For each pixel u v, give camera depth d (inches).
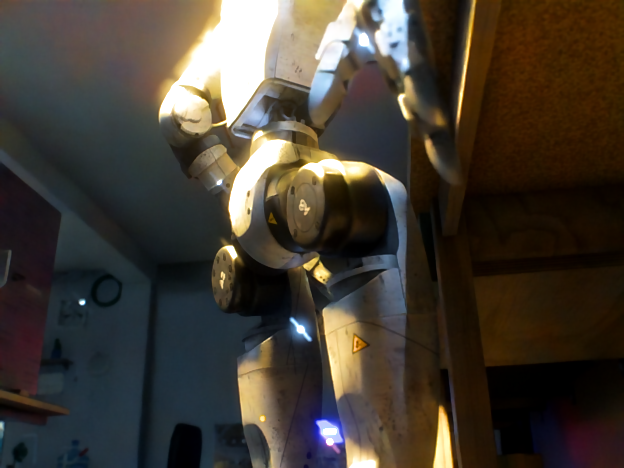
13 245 68.68
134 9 115.96
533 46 23.54
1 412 63.11
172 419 214.16
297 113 34.58
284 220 25.79
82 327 231.85
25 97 139.65
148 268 228.65
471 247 33.91
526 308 40.63
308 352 30.18
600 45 23.56
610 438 75.14
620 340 50.01
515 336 47.64
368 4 15.37
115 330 230.24
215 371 218.64
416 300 22.63
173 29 121.26
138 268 219.36
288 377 29.28
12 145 148.27
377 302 21.87
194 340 224.26
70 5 114.40
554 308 40.83
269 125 29.14
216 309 227.71
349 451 22.26
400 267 22.70
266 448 28.23
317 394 29.89
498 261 34.93
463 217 34.20
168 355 223.45
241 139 158.77
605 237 33.04
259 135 29.32
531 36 23.02
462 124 23.81
